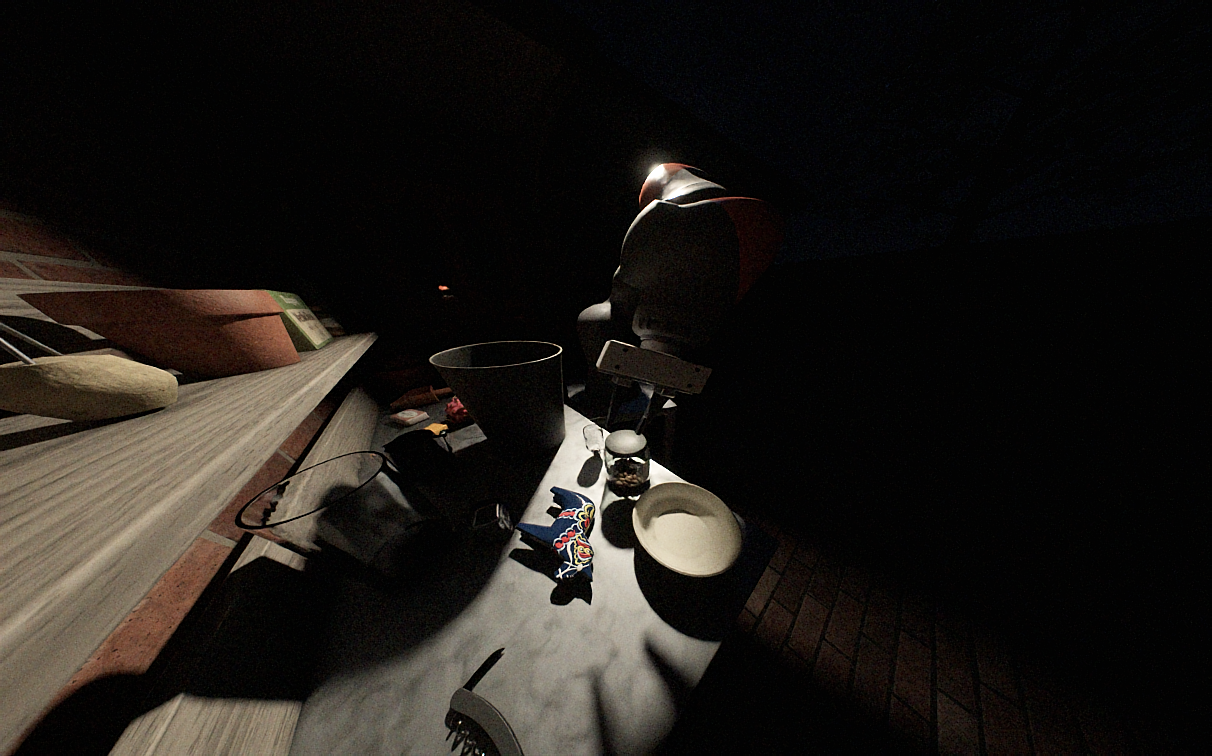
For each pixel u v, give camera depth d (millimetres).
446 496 412
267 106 1135
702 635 230
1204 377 2046
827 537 962
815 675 626
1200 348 2371
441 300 1944
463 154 1605
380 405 794
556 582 280
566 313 2505
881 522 1009
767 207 213
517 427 425
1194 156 4046
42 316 226
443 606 263
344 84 1225
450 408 617
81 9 585
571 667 215
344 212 1451
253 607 207
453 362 478
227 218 706
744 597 257
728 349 3909
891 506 1075
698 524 335
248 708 173
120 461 115
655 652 221
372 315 1654
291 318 374
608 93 1787
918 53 4829
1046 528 948
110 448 128
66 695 161
